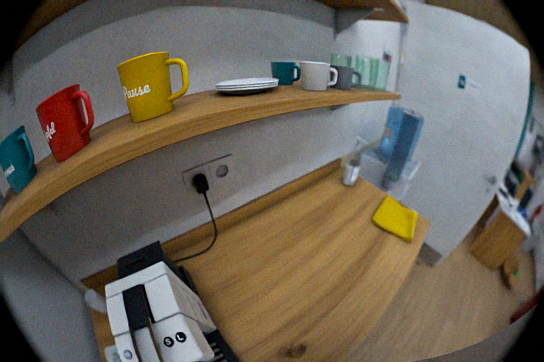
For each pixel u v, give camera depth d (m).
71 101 0.105
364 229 0.595
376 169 0.919
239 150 0.518
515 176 0.858
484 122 0.531
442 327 0.645
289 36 0.410
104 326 0.248
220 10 0.274
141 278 0.228
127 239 0.401
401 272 0.433
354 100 0.335
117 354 0.181
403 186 0.802
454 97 0.674
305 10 0.380
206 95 0.302
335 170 0.915
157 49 0.252
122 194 0.348
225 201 0.580
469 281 0.852
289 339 0.322
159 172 0.394
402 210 0.641
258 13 0.324
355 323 0.336
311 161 0.772
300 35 0.426
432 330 0.671
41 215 0.177
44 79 0.095
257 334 0.334
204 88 0.366
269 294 0.427
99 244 0.339
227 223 0.611
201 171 0.462
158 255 0.317
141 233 0.427
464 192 0.805
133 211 0.386
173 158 0.403
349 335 0.312
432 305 0.854
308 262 0.506
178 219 0.494
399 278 0.418
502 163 0.466
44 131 0.083
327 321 0.354
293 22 0.388
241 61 0.381
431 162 1.006
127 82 0.151
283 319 0.368
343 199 0.732
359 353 0.734
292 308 0.392
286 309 0.390
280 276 0.472
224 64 0.362
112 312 0.160
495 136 0.478
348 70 0.326
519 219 0.483
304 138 0.670
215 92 0.326
